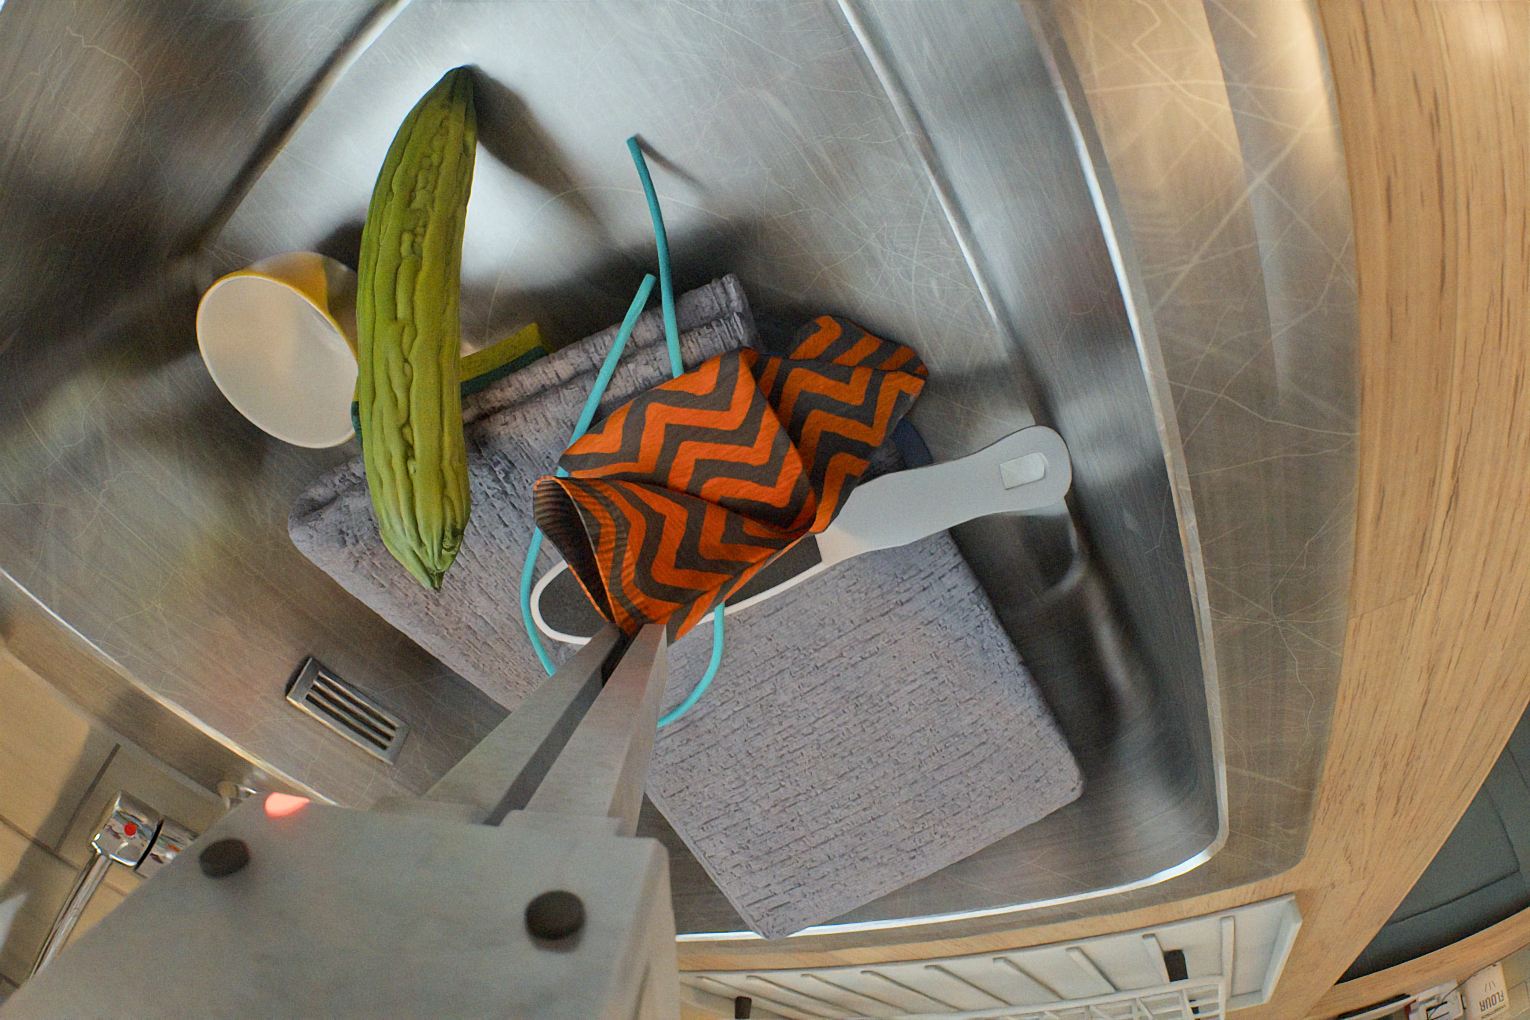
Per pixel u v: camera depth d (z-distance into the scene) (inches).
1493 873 27.76
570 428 9.61
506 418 9.24
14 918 8.01
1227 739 6.92
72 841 9.75
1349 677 6.14
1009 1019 15.47
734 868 12.80
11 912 8.01
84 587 8.85
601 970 2.18
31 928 8.23
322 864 2.63
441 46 8.59
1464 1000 29.28
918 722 11.80
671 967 2.99
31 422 8.40
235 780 11.18
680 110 9.11
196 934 2.07
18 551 8.01
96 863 8.52
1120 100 2.98
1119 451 6.29
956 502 11.00
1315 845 9.45
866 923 12.91
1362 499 4.55
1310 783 7.52
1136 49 2.79
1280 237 3.26
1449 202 2.96
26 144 4.44
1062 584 14.91
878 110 8.85
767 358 9.87
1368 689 6.27
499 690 13.07
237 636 11.00
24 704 9.86
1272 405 4.03
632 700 5.68
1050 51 2.95
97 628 8.88
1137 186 3.26
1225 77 2.79
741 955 15.83
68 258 7.10
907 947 14.12
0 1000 6.80
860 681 11.83
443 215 8.18
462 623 11.67
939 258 10.26
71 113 4.72
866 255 10.37
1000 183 5.80
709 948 15.20
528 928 2.35
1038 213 4.95
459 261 8.72
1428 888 30.41
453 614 11.47
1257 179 3.09
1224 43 2.67
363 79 8.91
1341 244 3.18
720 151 9.48
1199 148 3.06
